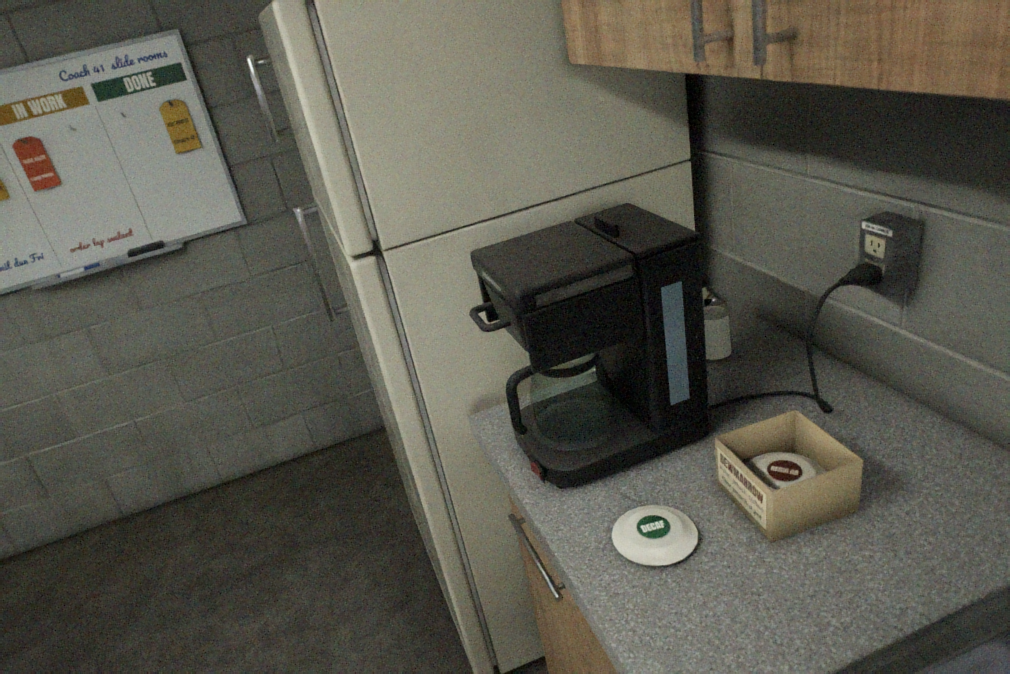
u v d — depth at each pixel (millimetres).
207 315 2560
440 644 1924
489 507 1535
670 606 820
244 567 2365
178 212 2372
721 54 728
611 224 967
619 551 902
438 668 1856
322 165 1150
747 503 905
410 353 1345
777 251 1263
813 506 862
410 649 1929
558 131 1248
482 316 1346
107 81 2160
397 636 1978
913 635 721
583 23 992
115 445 2638
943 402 1010
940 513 858
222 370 2653
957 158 868
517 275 924
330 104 1116
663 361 989
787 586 811
